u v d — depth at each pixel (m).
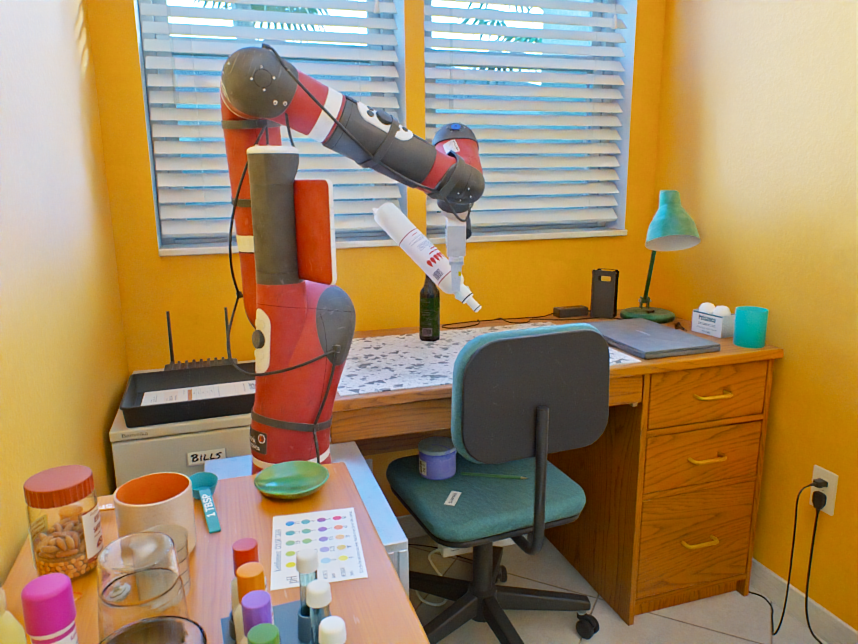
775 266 1.796
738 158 1.892
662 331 1.849
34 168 1.026
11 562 0.781
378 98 1.965
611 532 1.832
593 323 1.955
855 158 1.550
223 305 1.894
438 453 1.606
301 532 0.777
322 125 1.064
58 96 1.237
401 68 1.952
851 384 1.605
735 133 1.895
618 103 2.237
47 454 0.970
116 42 1.678
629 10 2.141
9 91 0.926
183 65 1.770
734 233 1.928
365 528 0.785
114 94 1.700
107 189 1.733
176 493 0.762
